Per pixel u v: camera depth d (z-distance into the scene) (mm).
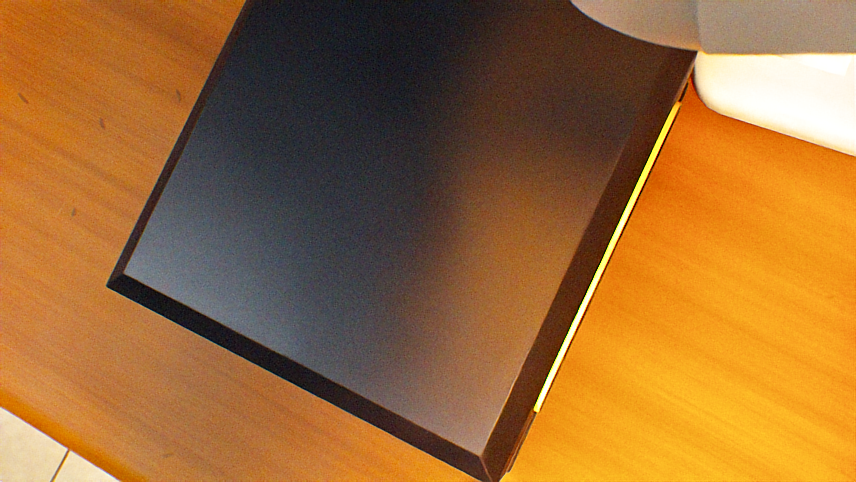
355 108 166
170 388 204
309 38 168
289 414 200
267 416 200
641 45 160
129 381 206
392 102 165
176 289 166
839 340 186
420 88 164
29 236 213
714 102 188
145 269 167
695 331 190
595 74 161
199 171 168
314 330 162
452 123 163
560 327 159
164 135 211
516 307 158
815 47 75
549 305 157
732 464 186
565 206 159
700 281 191
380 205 163
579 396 192
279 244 165
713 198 193
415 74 165
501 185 160
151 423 204
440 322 159
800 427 185
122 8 217
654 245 194
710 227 192
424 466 195
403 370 159
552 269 158
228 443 201
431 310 160
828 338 187
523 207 159
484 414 156
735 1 81
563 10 163
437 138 163
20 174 215
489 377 157
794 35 76
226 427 201
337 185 164
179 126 211
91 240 211
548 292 157
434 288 160
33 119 216
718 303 190
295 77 168
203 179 168
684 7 89
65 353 208
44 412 208
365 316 161
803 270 189
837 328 187
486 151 162
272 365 165
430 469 194
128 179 211
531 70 162
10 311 211
